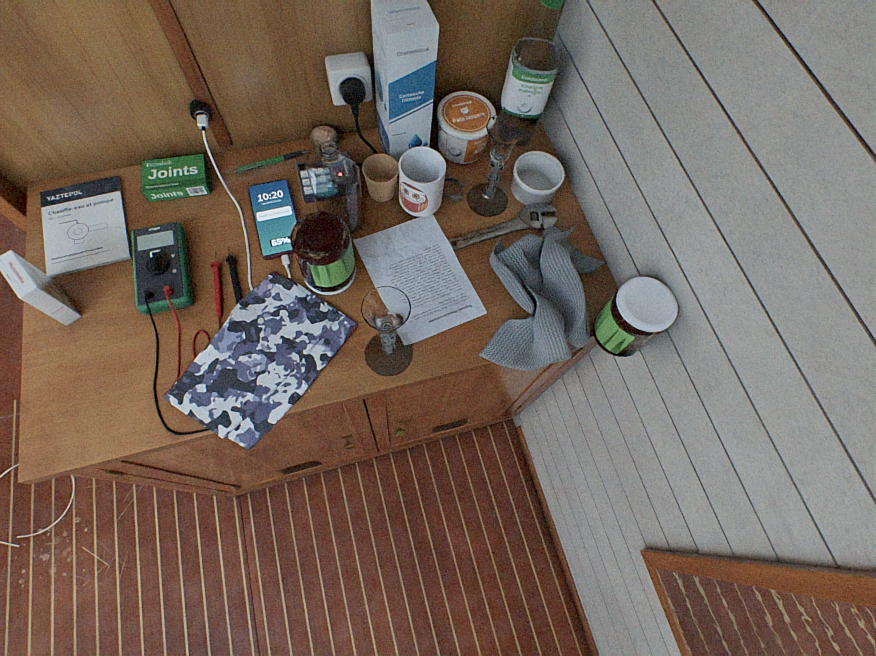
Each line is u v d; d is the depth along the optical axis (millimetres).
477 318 777
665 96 614
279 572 1402
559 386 1170
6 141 731
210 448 847
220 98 766
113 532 1407
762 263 531
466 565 1448
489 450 1585
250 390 692
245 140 854
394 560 1438
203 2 632
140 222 795
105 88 699
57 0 585
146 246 744
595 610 1281
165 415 680
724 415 642
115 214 789
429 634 1373
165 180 797
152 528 1419
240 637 1334
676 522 811
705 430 686
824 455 510
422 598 1406
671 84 600
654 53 616
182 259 745
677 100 596
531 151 856
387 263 801
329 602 1383
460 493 1526
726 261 579
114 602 1342
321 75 778
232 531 1433
